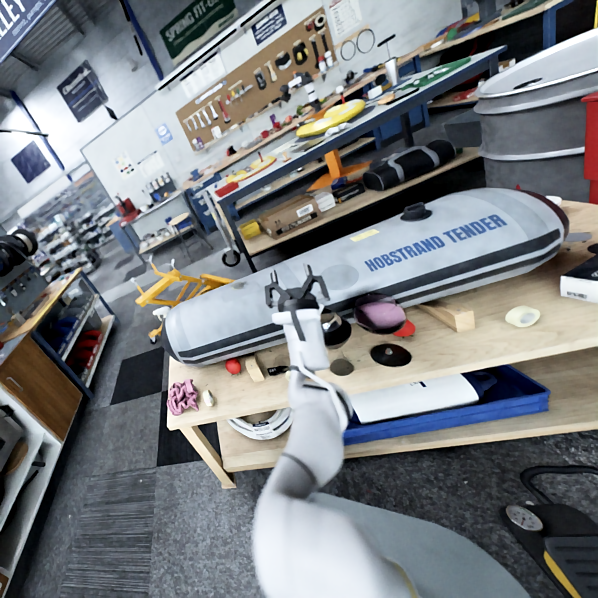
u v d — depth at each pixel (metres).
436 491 0.843
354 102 1.867
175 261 3.925
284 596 0.233
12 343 1.879
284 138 3.931
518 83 1.123
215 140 4.096
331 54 3.399
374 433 0.913
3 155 10.542
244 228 2.475
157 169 4.436
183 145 4.205
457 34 2.570
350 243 0.835
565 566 0.584
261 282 0.927
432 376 0.687
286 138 3.927
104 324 3.083
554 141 1.028
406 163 1.812
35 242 2.834
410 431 0.885
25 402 1.658
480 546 0.724
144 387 2.002
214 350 0.953
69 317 2.580
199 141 4.034
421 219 0.751
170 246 4.708
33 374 1.800
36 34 7.442
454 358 0.679
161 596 0.990
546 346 0.604
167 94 3.922
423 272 0.715
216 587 0.932
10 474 1.564
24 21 2.176
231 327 0.920
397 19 3.173
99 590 1.109
